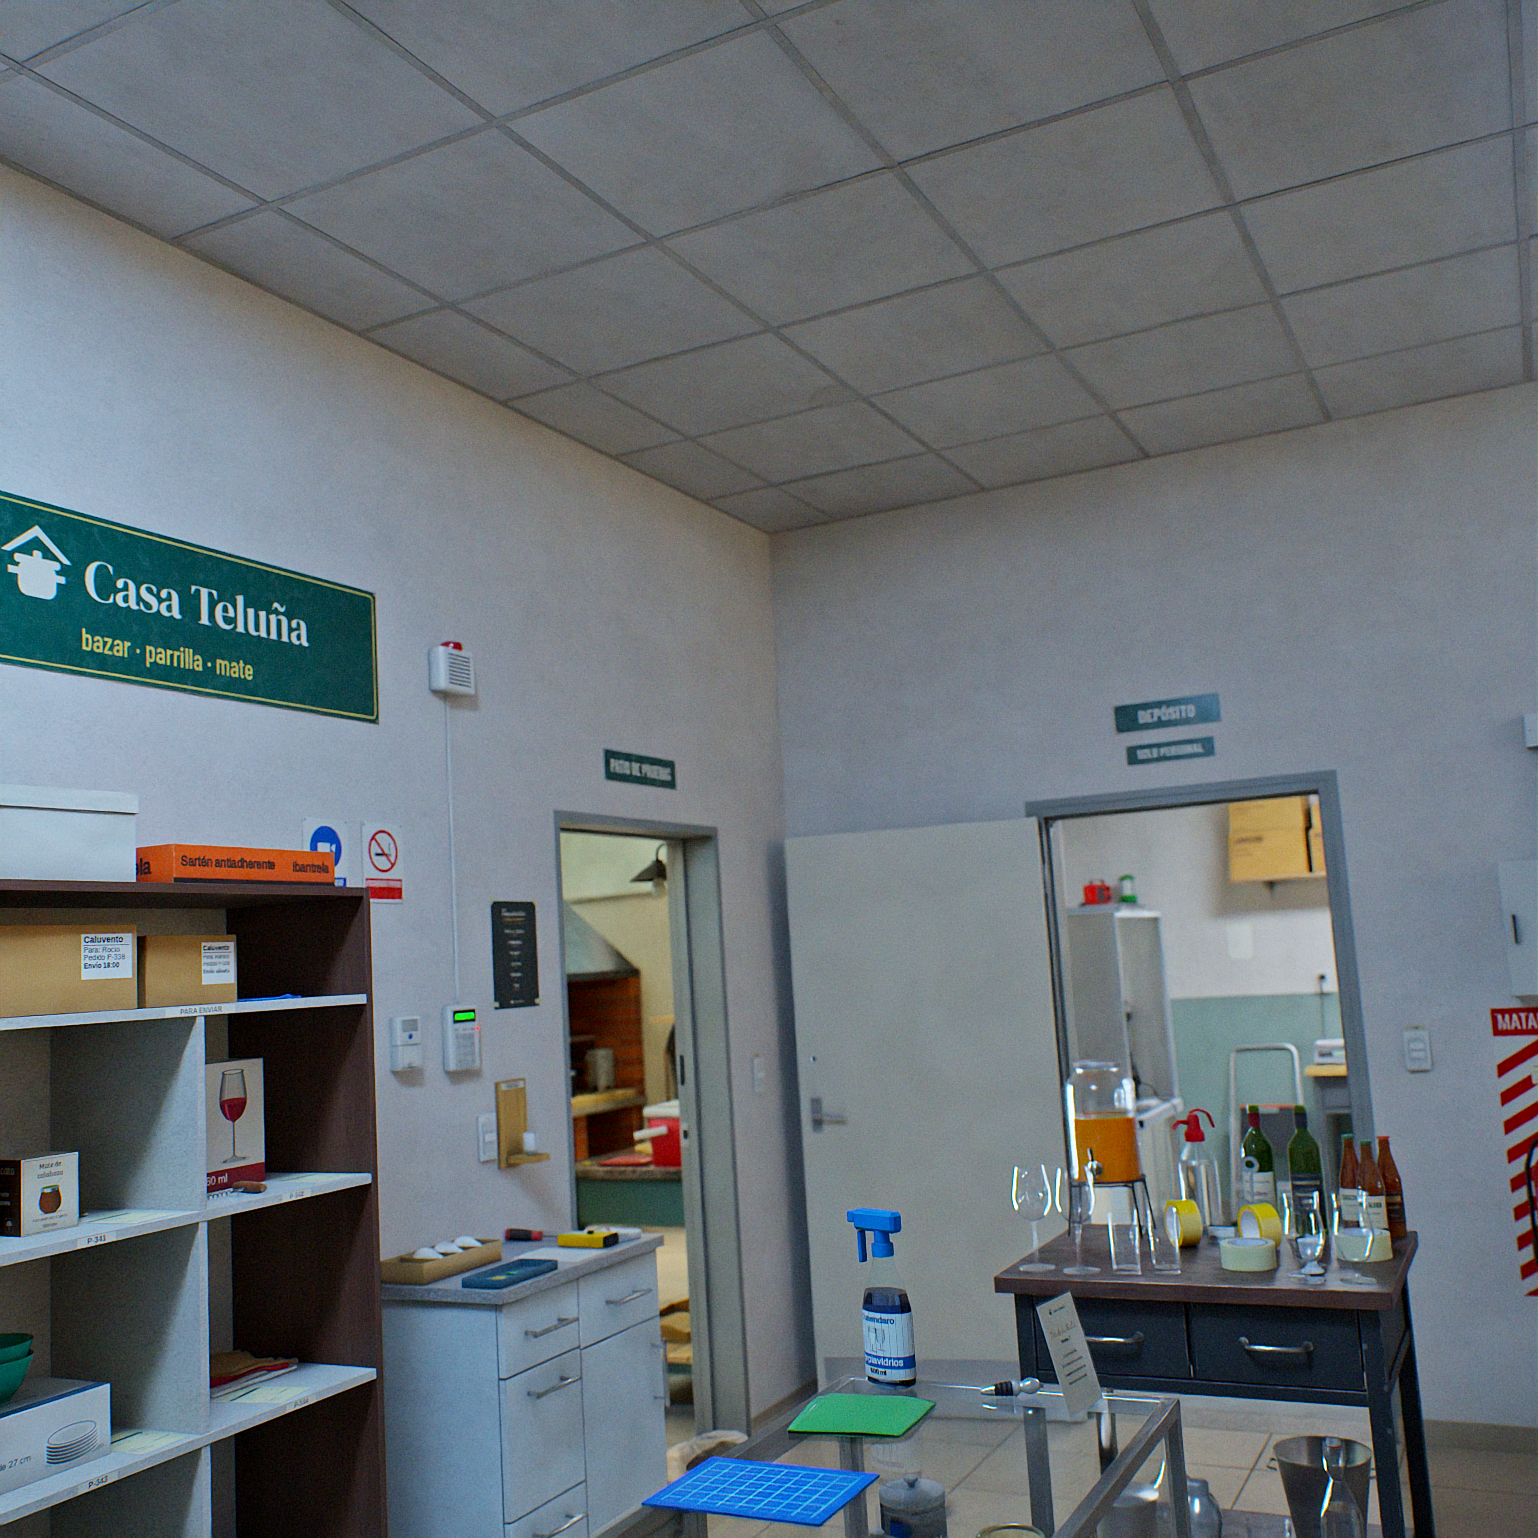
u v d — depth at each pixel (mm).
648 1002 10493
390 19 2667
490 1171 4056
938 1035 5391
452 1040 3937
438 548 4151
